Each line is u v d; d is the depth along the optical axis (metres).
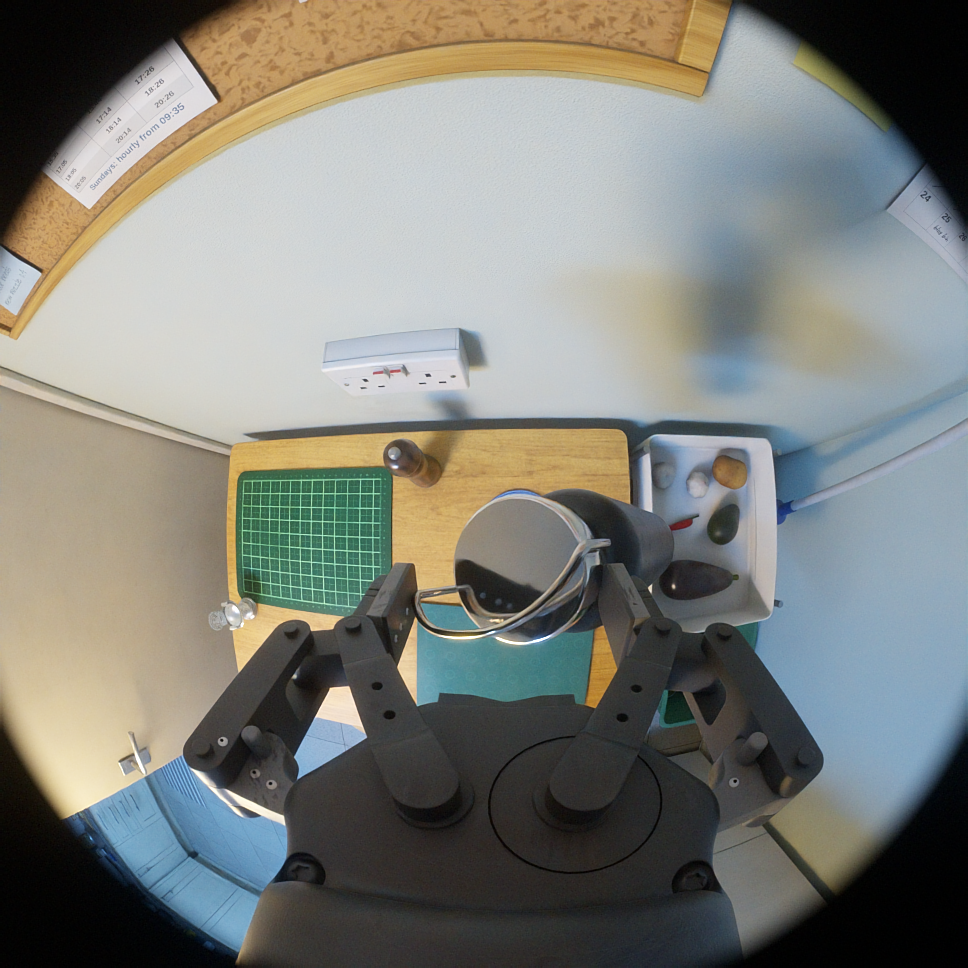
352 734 1.290
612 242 0.208
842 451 0.642
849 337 0.242
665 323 0.309
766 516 0.604
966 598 0.189
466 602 0.142
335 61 0.065
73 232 0.078
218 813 1.249
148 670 0.510
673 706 1.058
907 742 0.212
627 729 0.056
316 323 0.310
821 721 0.545
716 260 0.203
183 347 0.300
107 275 0.144
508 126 0.120
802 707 0.650
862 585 0.535
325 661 0.091
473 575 0.141
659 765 0.051
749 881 0.329
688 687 0.086
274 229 0.176
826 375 0.346
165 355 0.305
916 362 0.220
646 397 0.525
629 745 0.052
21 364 0.168
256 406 0.532
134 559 0.530
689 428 0.691
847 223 0.110
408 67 0.074
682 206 0.160
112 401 0.392
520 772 0.054
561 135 0.124
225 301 0.242
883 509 0.487
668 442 0.653
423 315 0.314
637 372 0.434
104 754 0.280
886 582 0.450
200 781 1.286
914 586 0.354
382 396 0.532
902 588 0.393
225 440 0.749
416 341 0.341
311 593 0.623
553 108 0.106
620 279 0.250
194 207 0.130
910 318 0.157
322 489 0.643
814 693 0.619
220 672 0.777
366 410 0.597
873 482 0.525
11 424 0.198
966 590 0.193
